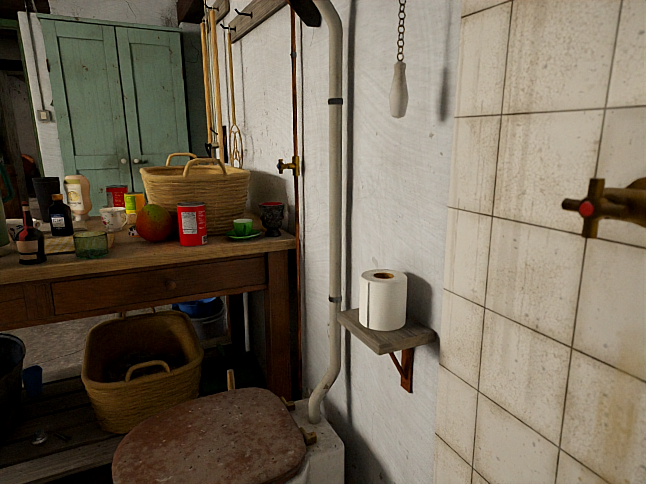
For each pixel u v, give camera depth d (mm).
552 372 609
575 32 532
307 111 1298
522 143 613
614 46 494
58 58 2751
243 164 2003
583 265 551
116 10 3116
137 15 3175
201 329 2249
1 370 1680
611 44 497
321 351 1389
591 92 521
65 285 1229
